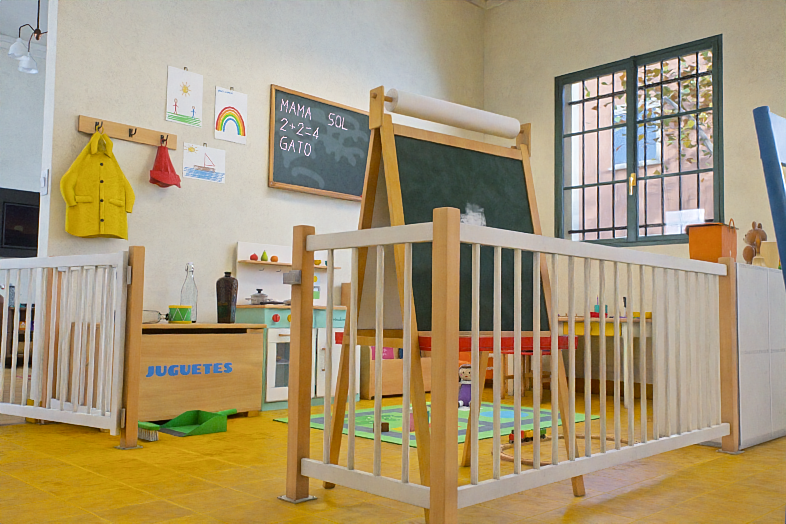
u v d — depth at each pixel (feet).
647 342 15.553
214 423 10.227
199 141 13.036
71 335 11.084
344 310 13.995
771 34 14.184
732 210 14.484
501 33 18.826
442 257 5.485
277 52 14.349
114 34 11.998
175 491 6.874
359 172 15.760
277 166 14.201
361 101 15.928
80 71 11.577
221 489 6.969
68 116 11.415
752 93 14.358
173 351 10.888
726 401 9.426
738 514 6.401
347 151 15.533
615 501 6.753
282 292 14.075
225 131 13.415
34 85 23.335
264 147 14.038
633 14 16.246
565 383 7.182
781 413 10.714
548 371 16.456
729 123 14.630
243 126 13.700
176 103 12.730
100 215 11.409
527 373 15.840
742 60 14.532
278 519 5.982
